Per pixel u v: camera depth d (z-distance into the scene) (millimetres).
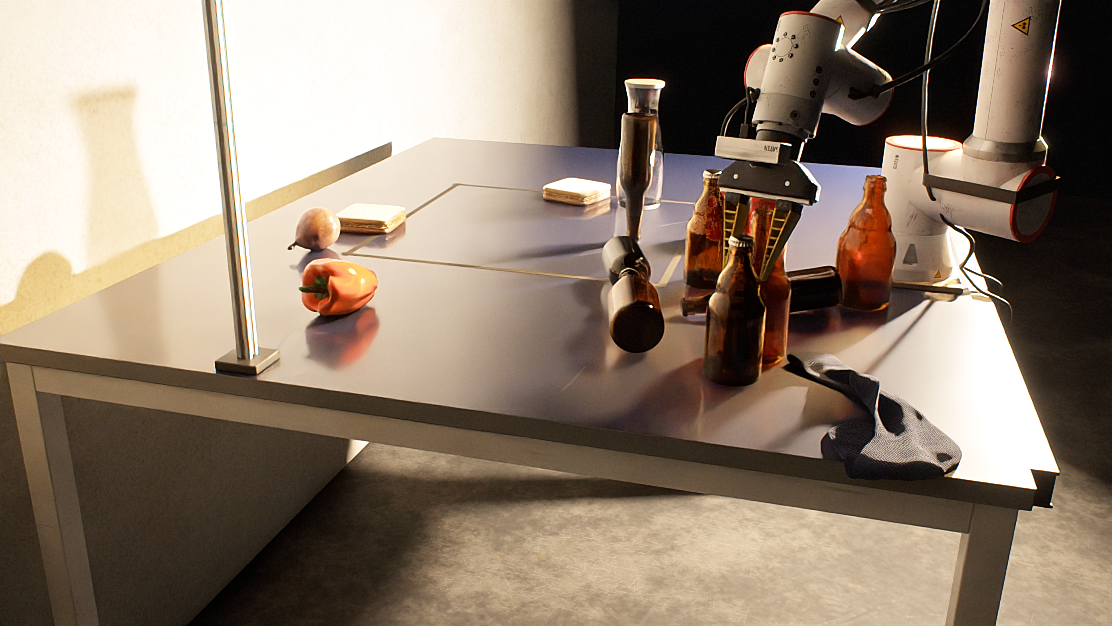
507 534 2466
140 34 1767
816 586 2285
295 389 1233
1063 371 3466
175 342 1352
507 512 2561
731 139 1202
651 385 1244
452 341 1370
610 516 2550
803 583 2295
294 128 2300
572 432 1146
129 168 1778
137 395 1318
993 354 1363
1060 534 2502
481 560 2361
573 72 4590
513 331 1409
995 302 4129
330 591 2241
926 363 1322
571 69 4551
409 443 1225
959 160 1529
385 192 2166
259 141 2167
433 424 1206
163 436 1956
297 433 2470
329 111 2448
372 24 2616
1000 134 1449
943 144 1593
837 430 1130
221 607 2182
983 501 1039
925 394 1231
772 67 1219
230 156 1185
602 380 1256
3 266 1529
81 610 1502
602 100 5201
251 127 2131
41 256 1601
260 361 1266
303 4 2278
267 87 2174
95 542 1799
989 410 1191
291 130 2288
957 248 1839
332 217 1742
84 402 1732
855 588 2280
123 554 1878
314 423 1254
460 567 2334
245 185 2134
